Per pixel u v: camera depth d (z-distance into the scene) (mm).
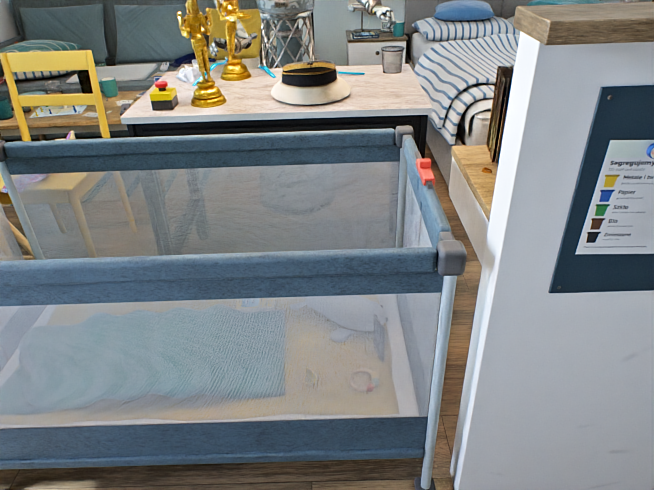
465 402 1177
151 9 3643
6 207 2747
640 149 787
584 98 750
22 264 916
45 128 2613
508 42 3016
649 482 1273
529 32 709
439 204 1057
